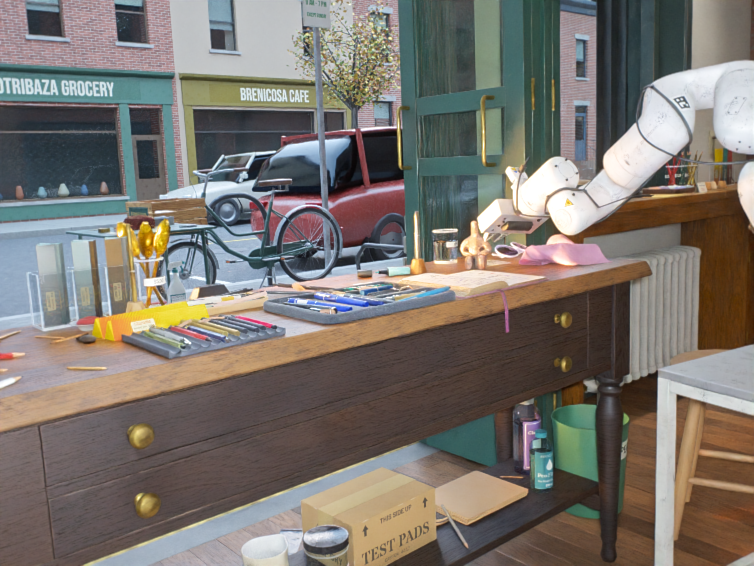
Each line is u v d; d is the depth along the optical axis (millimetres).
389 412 1300
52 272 1238
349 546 1473
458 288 1406
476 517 1713
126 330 1153
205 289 1453
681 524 2039
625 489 2269
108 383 936
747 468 2381
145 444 975
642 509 2135
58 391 898
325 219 6460
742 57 3842
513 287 1464
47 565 937
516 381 1526
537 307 1550
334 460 1229
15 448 900
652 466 2426
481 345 1445
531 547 1950
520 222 1578
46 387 896
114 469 984
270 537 1390
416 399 1341
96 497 971
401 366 1309
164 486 1033
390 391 1298
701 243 3466
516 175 1570
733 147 1161
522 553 1922
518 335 1517
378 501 1561
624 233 3259
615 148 1303
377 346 1268
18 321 5417
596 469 2058
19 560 915
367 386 1261
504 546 1961
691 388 1345
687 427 1925
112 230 4109
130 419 992
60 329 1241
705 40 3574
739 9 3773
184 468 1050
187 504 1059
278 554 1386
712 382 1306
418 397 1344
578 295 1644
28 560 922
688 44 3445
